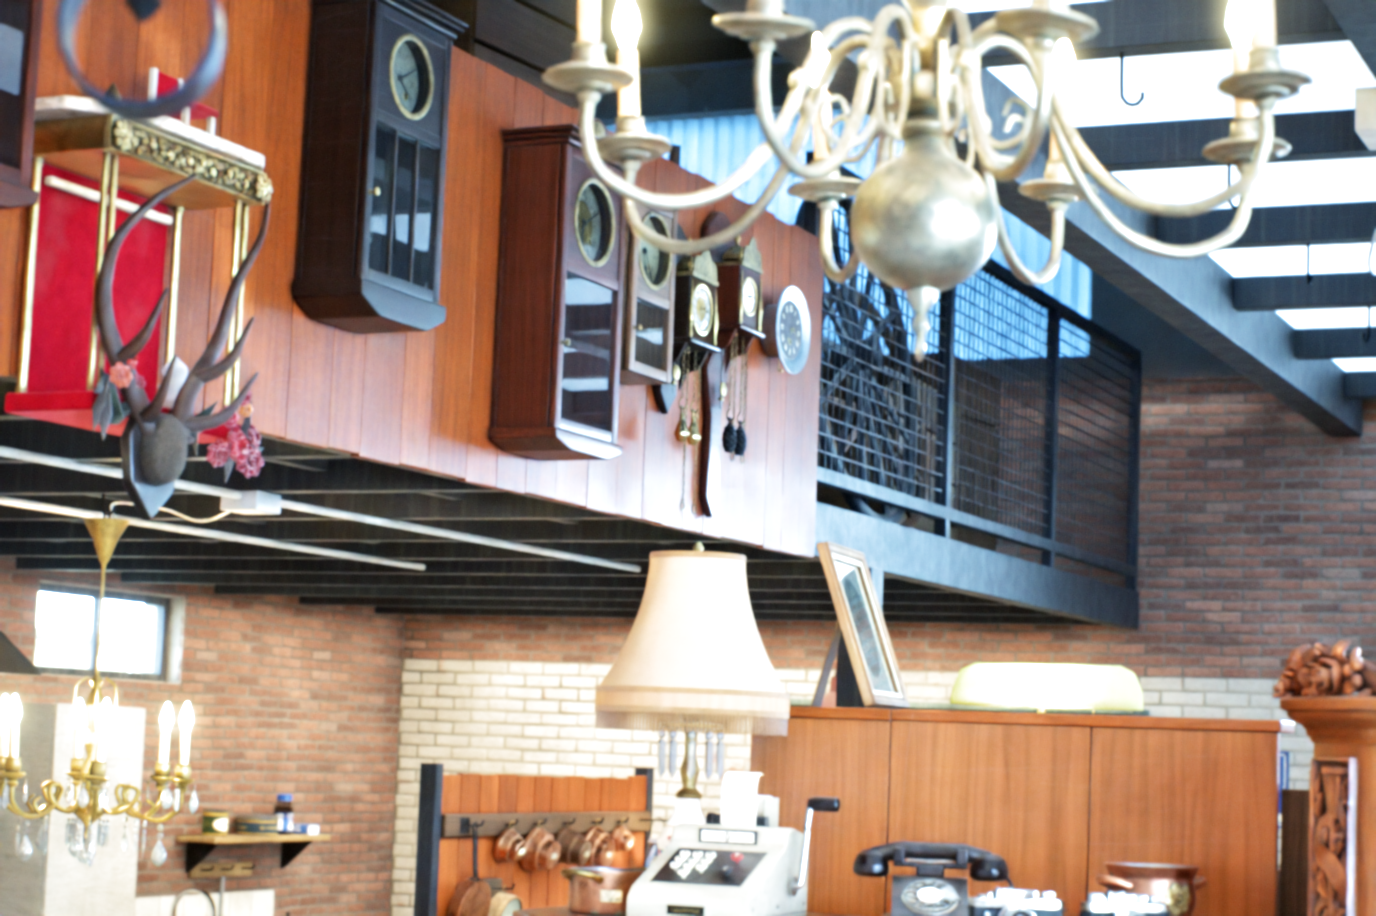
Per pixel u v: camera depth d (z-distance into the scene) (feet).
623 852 29.904
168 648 33.048
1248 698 32.692
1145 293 23.207
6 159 12.231
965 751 13.984
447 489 18.199
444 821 25.999
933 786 14.037
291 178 15.127
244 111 14.680
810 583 27.900
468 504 20.451
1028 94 18.949
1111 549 33.680
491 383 17.339
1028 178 19.176
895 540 24.875
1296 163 20.749
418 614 37.047
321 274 15.065
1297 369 28.607
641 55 29.142
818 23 15.269
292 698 35.323
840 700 24.008
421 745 37.707
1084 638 33.691
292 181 15.137
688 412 20.283
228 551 26.263
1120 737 13.632
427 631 37.891
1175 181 21.578
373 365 15.947
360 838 36.882
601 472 18.849
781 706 13.849
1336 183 21.395
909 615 33.827
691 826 13.245
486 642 37.456
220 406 14.433
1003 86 18.634
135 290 13.649
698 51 28.840
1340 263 24.768
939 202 9.306
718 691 13.564
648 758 36.132
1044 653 33.900
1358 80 18.165
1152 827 13.500
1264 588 32.776
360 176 15.055
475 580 29.659
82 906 28.414
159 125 12.847
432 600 34.560
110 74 13.540
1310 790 12.047
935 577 25.954
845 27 9.536
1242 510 33.017
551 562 26.971
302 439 15.201
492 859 27.014
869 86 9.134
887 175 9.408
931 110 9.540
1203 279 24.414
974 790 13.936
